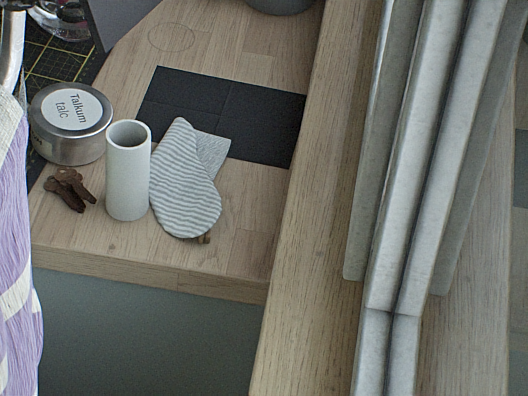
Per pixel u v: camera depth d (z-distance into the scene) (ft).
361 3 5.019
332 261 4.096
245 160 4.716
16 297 2.008
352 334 3.902
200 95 4.937
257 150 4.757
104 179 4.591
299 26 5.275
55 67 4.960
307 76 5.067
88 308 4.625
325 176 4.355
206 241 4.408
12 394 2.151
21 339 2.093
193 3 5.318
